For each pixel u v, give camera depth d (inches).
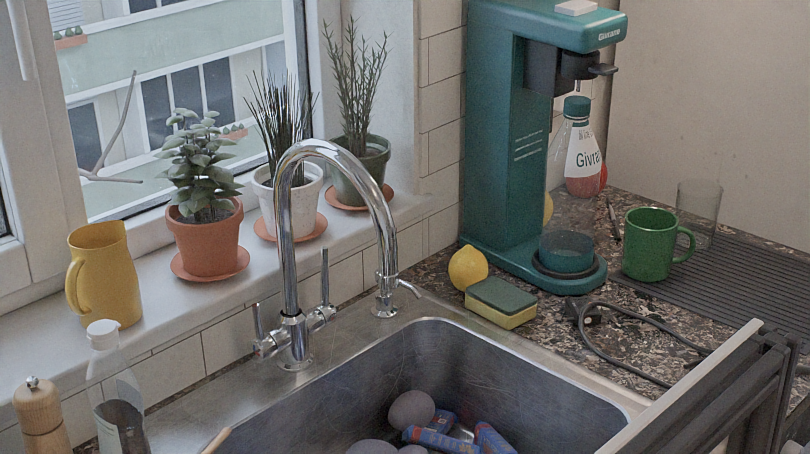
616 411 50.03
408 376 58.13
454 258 58.69
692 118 68.05
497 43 56.47
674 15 66.25
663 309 57.86
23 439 41.79
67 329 48.41
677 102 68.44
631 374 52.29
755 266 61.73
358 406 55.49
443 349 57.96
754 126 64.98
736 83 64.81
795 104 62.46
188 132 48.29
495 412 56.54
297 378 52.24
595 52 54.08
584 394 51.30
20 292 49.83
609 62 72.94
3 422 43.73
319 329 53.32
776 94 63.12
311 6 58.51
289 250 49.88
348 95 57.89
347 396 54.56
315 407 52.87
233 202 52.85
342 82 61.69
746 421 19.47
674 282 60.16
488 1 56.07
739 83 64.66
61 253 49.83
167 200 56.14
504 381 55.26
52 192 48.34
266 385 51.74
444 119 60.35
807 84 61.45
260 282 52.62
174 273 51.95
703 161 68.64
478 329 56.11
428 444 54.71
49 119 47.91
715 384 17.51
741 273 61.15
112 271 46.71
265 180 56.31
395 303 58.68
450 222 64.29
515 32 55.11
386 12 57.13
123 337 47.72
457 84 60.17
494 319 56.43
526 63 56.57
